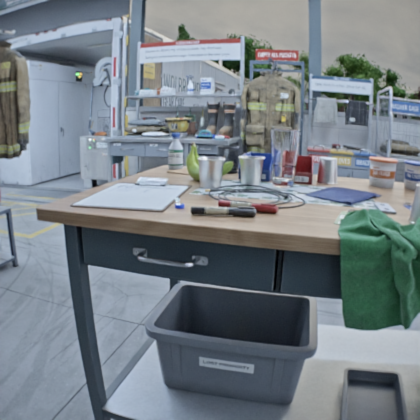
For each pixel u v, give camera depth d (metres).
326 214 0.806
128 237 0.810
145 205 0.834
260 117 3.649
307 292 0.726
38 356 1.543
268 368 0.983
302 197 0.974
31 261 2.666
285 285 0.736
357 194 1.014
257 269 0.744
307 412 0.979
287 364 0.964
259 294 1.268
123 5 4.420
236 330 1.312
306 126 4.174
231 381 1.029
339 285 0.704
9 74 2.310
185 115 4.387
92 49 6.370
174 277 0.801
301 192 1.041
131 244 0.812
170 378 1.084
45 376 1.409
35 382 1.359
